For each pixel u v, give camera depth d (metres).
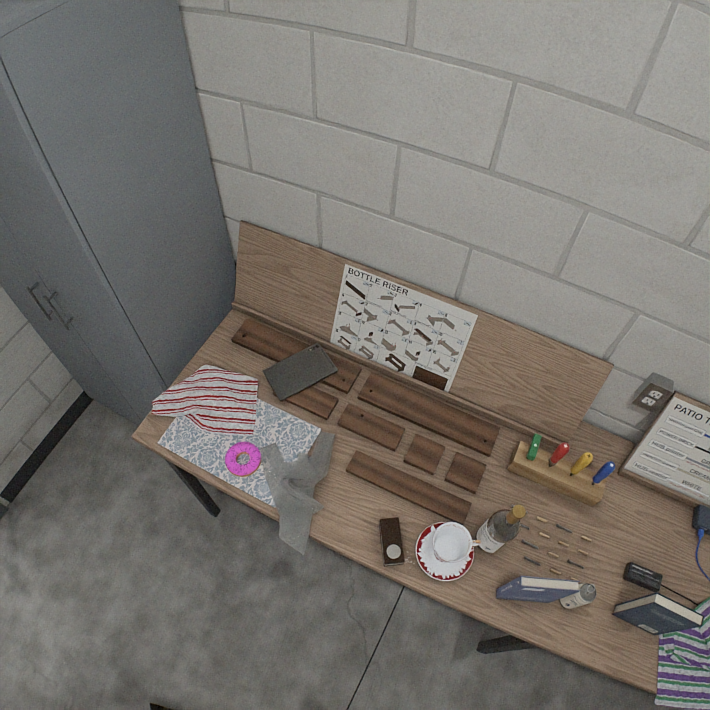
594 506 1.379
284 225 1.514
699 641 1.152
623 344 1.252
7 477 2.076
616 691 1.797
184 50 1.109
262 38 1.035
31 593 1.922
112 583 1.979
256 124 1.245
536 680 1.830
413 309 1.454
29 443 2.147
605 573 1.271
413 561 1.285
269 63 1.081
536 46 0.808
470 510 1.367
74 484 2.213
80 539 2.072
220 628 1.910
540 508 1.374
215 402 1.500
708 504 1.358
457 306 1.393
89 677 1.761
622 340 1.244
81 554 2.036
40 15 0.742
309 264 1.523
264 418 1.501
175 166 1.272
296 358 1.597
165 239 1.361
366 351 1.598
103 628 1.873
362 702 1.779
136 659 1.818
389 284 1.446
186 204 1.383
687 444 1.300
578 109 0.862
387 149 1.135
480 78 0.903
